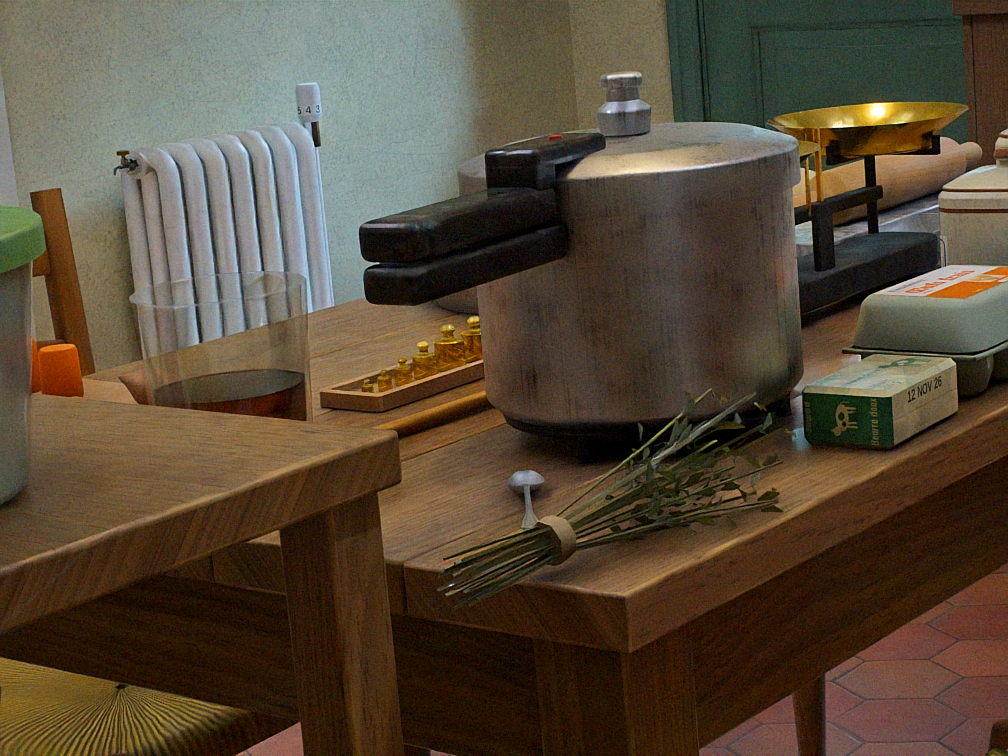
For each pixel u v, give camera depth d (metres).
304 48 4.636
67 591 1.032
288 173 4.358
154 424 1.267
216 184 4.219
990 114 4.045
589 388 1.479
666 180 1.439
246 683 1.543
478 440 1.594
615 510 1.276
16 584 1.009
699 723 1.405
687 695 1.353
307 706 1.221
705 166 1.445
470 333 1.829
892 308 1.602
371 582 1.208
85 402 1.342
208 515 1.098
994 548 1.703
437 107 4.970
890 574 1.582
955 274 1.672
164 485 1.126
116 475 1.156
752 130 1.529
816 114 2.078
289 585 1.209
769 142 1.501
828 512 1.378
